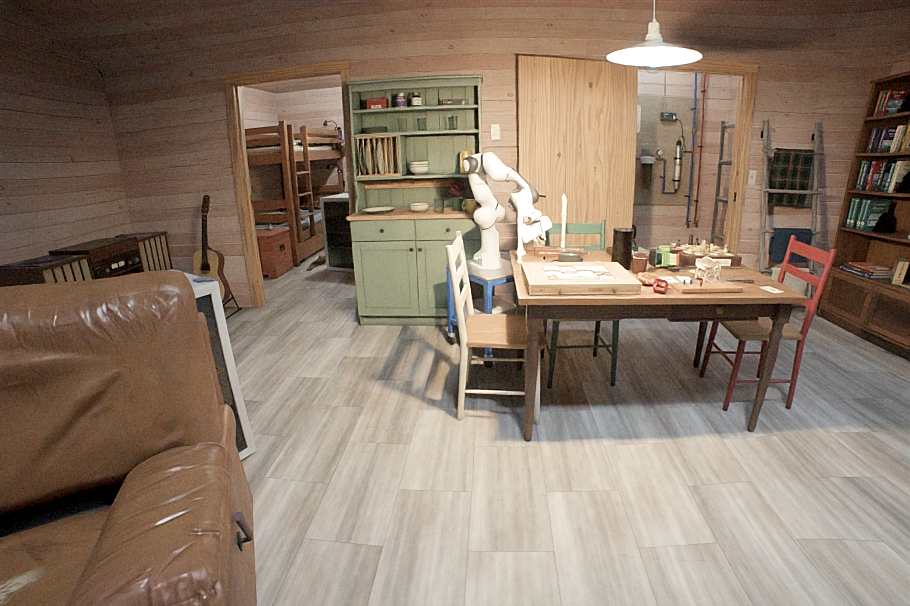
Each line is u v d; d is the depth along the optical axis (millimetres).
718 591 1191
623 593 1222
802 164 3060
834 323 3130
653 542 1401
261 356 2942
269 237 4668
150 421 1064
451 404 2361
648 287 1838
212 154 3503
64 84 3009
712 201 4582
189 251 3802
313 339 3216
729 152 4332
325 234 4920
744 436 1919
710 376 2498
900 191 2610
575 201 3251
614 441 1985
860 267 2905
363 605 1220
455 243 2111
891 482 1561
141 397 1057
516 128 3292
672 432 2011
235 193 3601
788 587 1184
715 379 2459
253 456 1919
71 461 986
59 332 977
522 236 2380
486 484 1759
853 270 2942
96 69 3270
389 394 2470
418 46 3142
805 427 1931
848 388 2235
